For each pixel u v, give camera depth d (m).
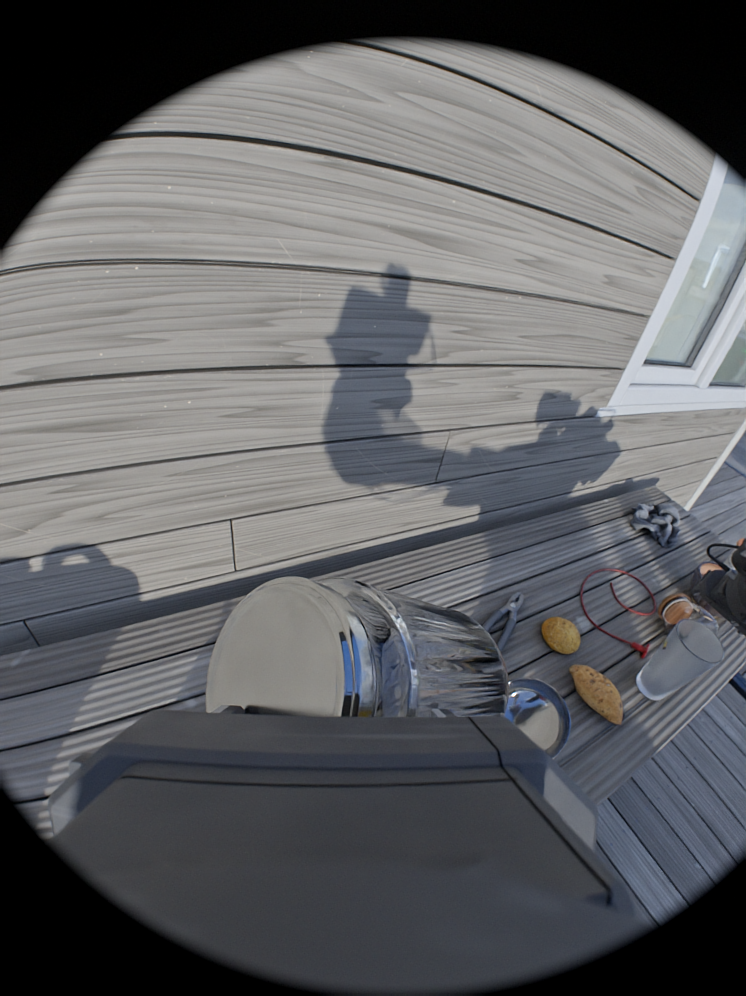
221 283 0.444
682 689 0.734
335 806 0.065
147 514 0.581
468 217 0.528
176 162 0.346
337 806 0.065
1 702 0.480
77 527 0.536
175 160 0.344
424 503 0.886
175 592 0.701
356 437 0.683
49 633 0.615
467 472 0.891
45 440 0.448
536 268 0.635
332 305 0.524
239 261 0.438
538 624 0.793
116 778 0.073
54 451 0.461
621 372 0.936
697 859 1.202
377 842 0.056
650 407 1.110
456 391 0.726
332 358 0.573
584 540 1.033
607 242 0.665
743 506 3.375
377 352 0.601
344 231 0.470
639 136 0.548
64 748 0.466
